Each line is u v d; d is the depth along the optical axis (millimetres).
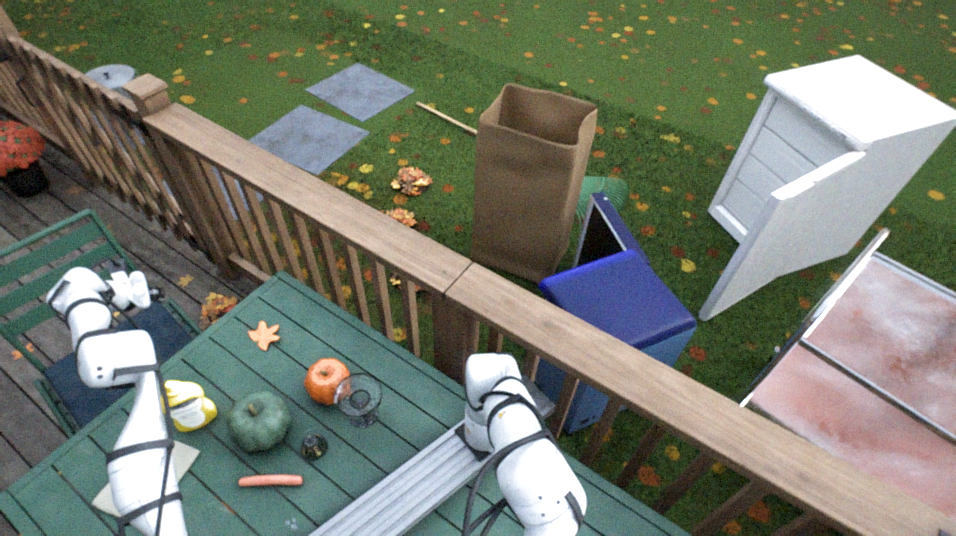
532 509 653
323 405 1415
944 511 1750
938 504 1764
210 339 1545
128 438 876
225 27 4393
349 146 3365
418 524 1226
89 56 4039
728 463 1142
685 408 1201
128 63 3984
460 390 1450
